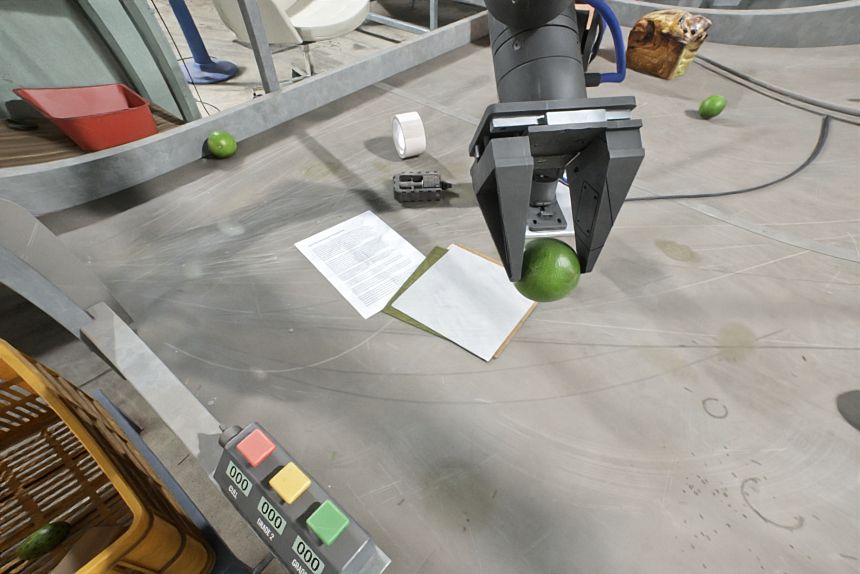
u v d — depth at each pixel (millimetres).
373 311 716
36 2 1934
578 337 685
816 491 540
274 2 2186
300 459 552
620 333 691
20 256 554
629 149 289
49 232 558
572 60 295
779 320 712
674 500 523
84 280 608
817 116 1163
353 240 835
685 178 991
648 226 873
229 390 617
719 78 1357
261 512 410
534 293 338
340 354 659
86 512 983
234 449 434
